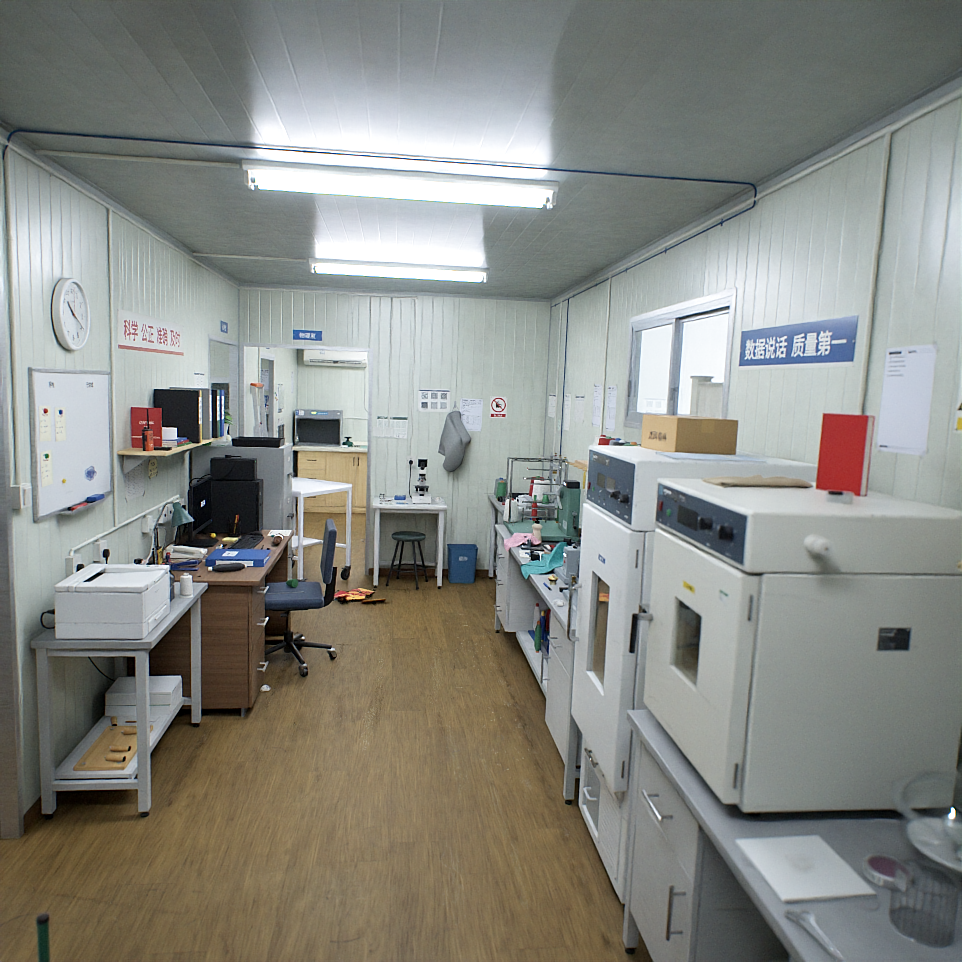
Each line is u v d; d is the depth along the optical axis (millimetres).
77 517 3378
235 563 4107
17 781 2881
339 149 2755
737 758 1747
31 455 2927
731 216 3254
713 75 1997
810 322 2608
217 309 5919
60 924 2464
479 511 7164
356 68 2041
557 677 3505
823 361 2523
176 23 1822
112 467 3784
